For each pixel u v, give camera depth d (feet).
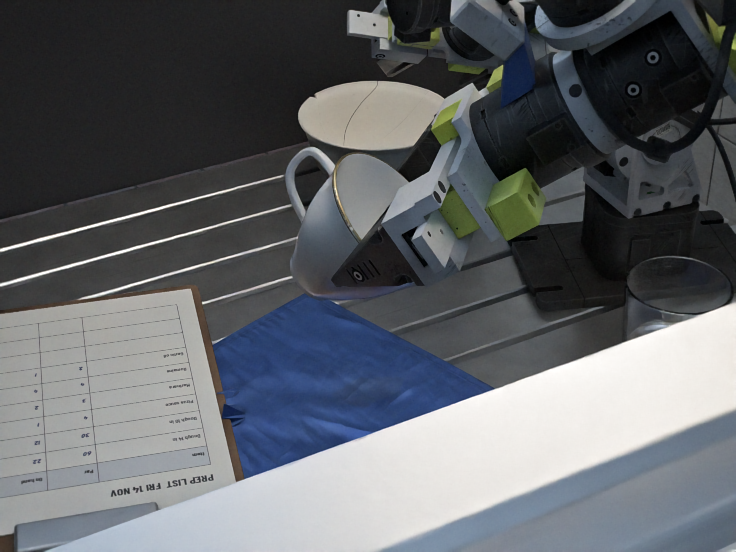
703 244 4.042
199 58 4.335
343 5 4.506
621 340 3.686
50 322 3.749
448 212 2.142
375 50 3.634
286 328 3.743
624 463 0.353
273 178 4.489
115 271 4.004
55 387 3.498
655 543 0.367
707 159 7.103
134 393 3.474
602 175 3.894
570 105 2.151
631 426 0.363
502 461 0.352
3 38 3.980
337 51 4.584
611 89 2.122
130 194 4.399
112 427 3.358
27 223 4.246
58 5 4.014
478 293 3.888
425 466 0.350
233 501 0.339
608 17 2.003
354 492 0.342
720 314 0.408
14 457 3.264
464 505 0.338
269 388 3.513
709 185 7.155
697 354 0.391
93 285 3.941
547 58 2.203
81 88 4.182
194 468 3.225
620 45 2.116
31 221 4.257
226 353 3.646
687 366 0.386
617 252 3.824
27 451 3.283
